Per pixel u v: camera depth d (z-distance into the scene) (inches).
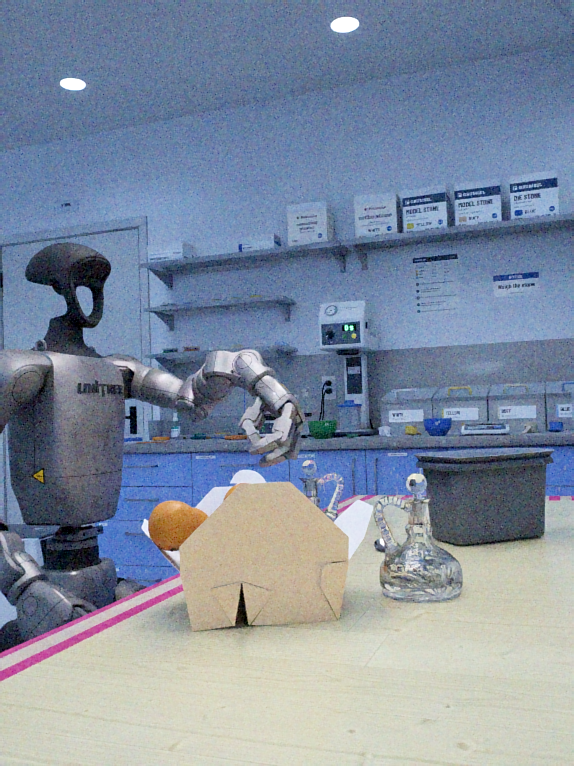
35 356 46.27
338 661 25.16
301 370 146.15
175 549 29.41
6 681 24.40
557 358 130.14
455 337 136.40
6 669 25.95
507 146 134.31
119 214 161.65
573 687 22.10
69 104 148.98
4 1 111.81
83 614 39.39
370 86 143.36
